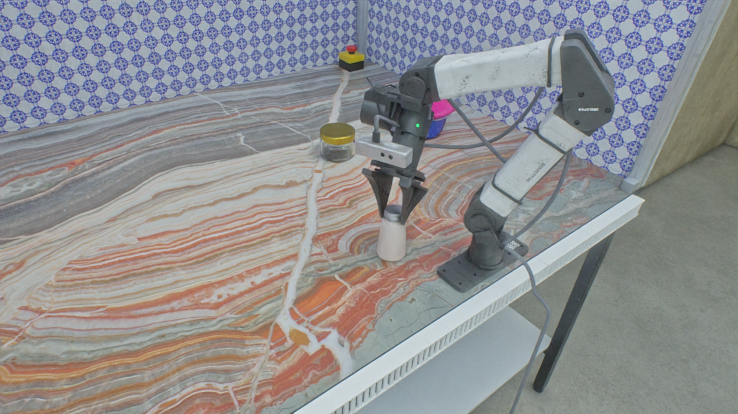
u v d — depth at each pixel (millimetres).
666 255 2275
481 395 1376
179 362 709
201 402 658
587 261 1307
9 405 646
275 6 1556
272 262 892
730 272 2194
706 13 924
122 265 872
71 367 696
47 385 672
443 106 1311
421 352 750
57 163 1150
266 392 673
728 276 2171
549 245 963
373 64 1812
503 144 1315
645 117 1103
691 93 2448
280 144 1269
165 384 679
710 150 3165
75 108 1338
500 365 1462
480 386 1400
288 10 1591
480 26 1382
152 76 1423
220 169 1155
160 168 1149
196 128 1326
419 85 737
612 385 1684
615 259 2238
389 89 811
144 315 779
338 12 1715
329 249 928
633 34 1065
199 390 673
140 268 867
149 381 682
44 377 682
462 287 842
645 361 1773
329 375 699
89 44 1284
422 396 1366
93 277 845
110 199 1038
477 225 830
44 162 1151
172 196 1055
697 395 1666
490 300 837
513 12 1283
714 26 928
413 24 1593
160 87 1453
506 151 1282
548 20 1212
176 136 1284
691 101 2506
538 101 1311
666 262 2234
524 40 1284
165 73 1442
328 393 679
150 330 755
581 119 659
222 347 733
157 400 658
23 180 1085
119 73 1364
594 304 1997
